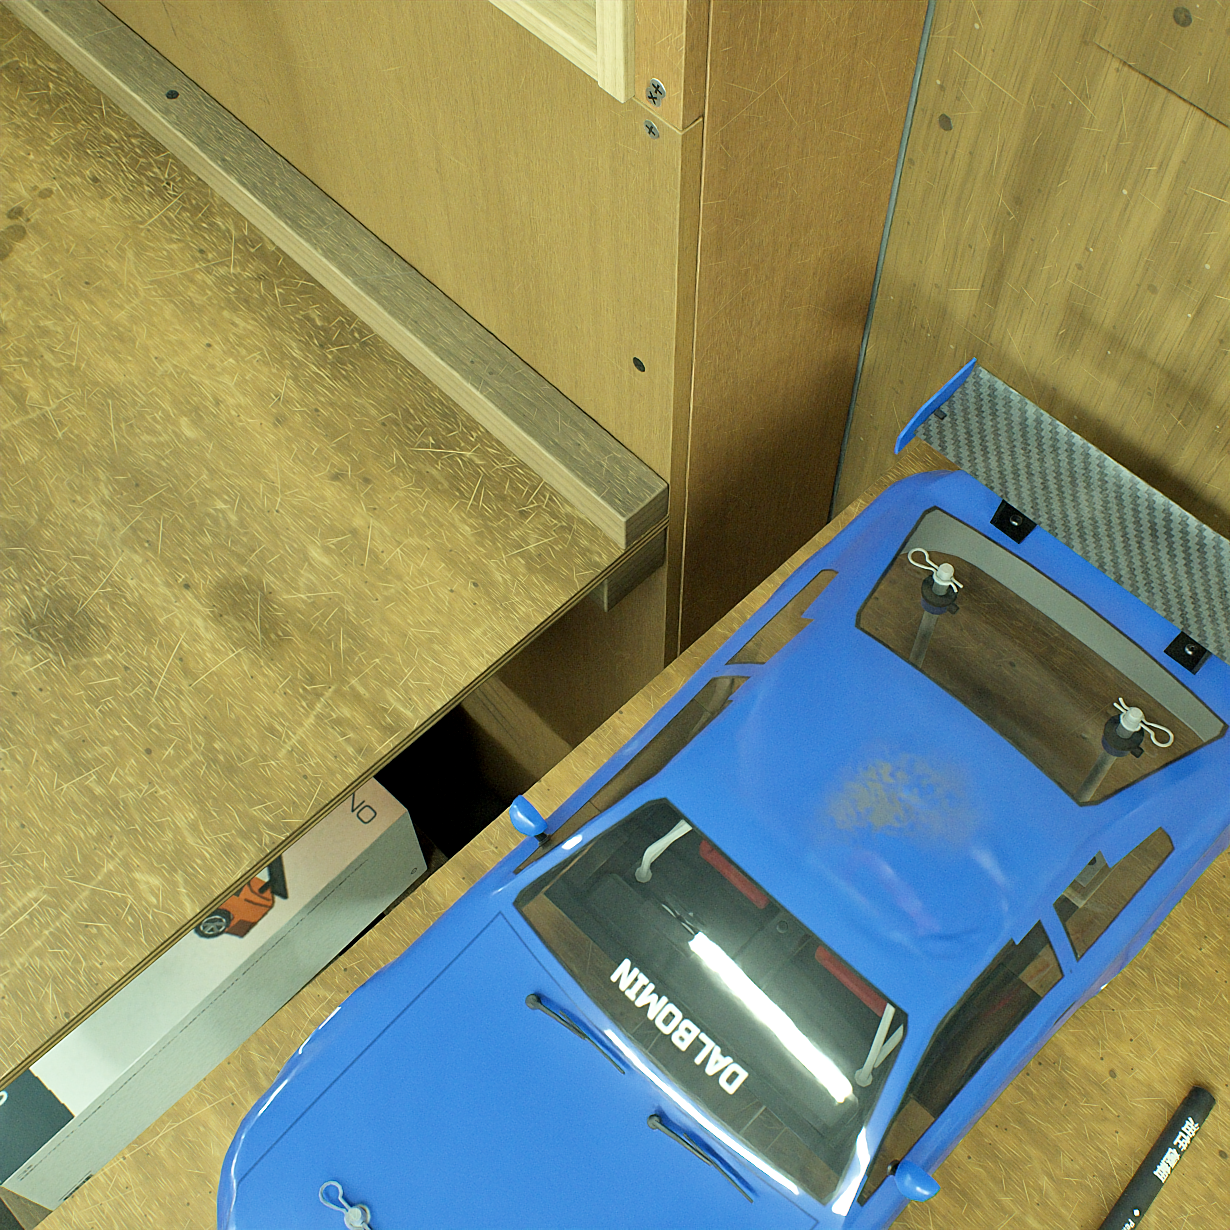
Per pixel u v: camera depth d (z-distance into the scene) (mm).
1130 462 762
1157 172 635
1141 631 643
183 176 934
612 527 801
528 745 1344
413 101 738
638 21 566
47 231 916
